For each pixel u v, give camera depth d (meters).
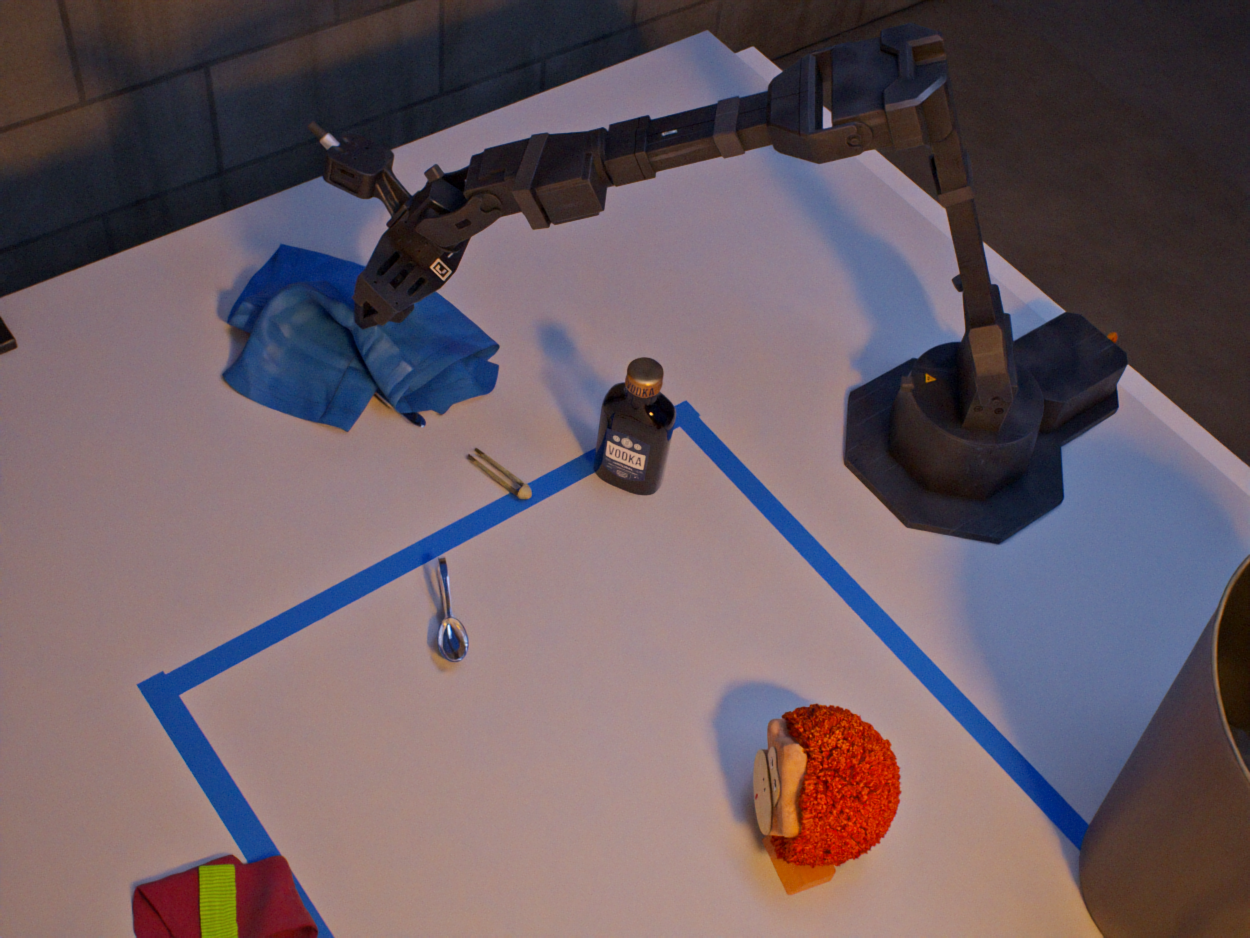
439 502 1.302
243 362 1.357
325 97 2.325
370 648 1.204
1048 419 1.399
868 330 1.489
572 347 1.433
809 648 1.247
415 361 1.384
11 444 1.293
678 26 2.721
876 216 1.598
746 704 1.207
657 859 1.116
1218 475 1.415
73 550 1.233
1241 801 0.882
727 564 1.292
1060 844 1.158
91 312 1.398
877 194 1.620
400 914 1.070
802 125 1.082
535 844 1.114
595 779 1.152
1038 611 1.295
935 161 1.119
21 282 2.212
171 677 1.169
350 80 2.332
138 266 1.441
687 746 1.178
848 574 1.298
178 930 1.040
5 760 1.112
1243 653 1.077
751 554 1.301
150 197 2.250
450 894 1.083
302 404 1.351
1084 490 1.386
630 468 1.300
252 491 1.289
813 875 1.106
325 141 1.226
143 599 1.210
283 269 1.449
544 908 1.084
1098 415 1.435
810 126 1.079
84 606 1.201
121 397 1.338
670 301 1.485
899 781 1.106
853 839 1.071
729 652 1.236
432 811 1.122
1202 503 1.391
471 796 1.132
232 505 1.277
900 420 1.349
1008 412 1.325
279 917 1.033
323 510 1.284
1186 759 0.945
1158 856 0.998
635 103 1.676
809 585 1.287
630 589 1.265
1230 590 0.952
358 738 1.153
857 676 1.234
